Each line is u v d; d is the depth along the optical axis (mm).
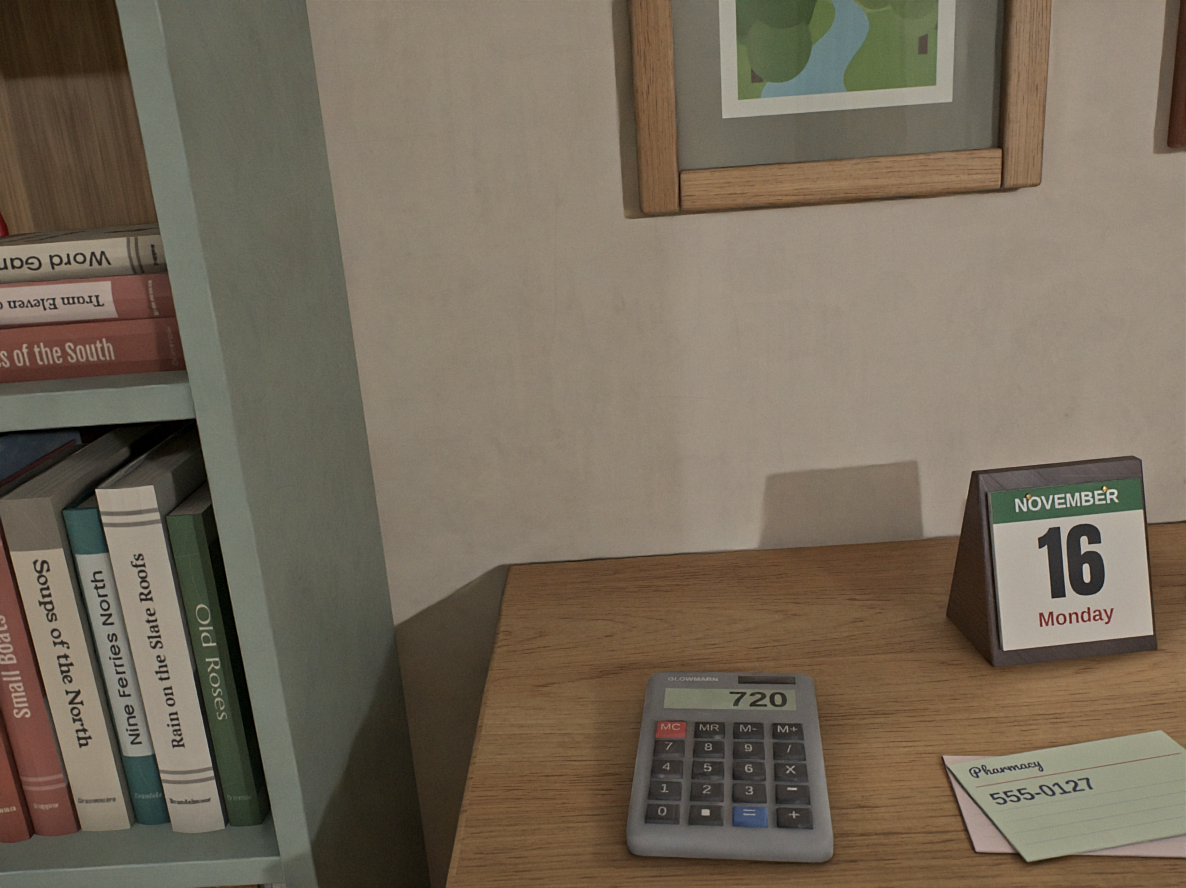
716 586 770
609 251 779
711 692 591
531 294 789
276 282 606
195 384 516
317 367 679
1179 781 509
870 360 804
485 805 535
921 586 746
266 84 611
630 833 489
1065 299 790
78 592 605
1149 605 632
